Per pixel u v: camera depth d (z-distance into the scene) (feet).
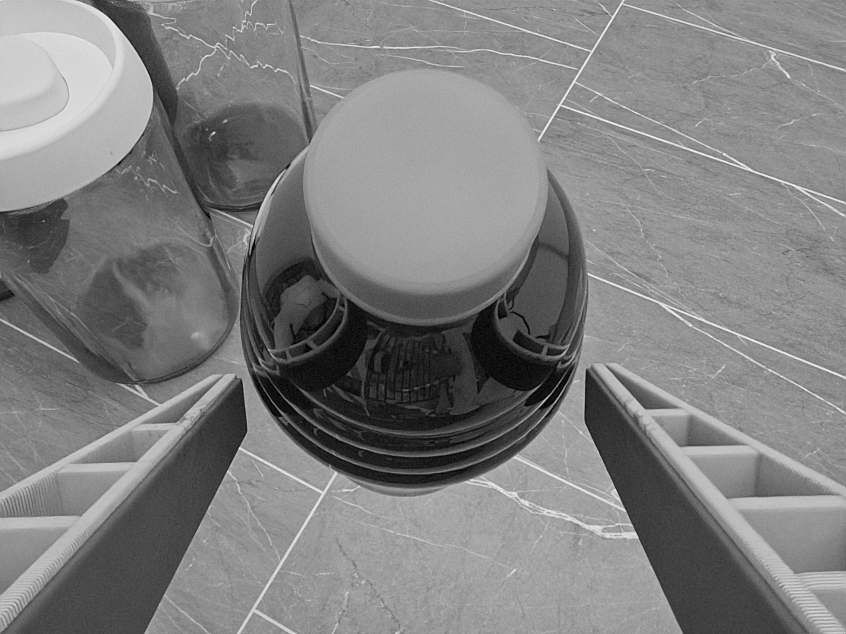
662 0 2.049
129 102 1.006
